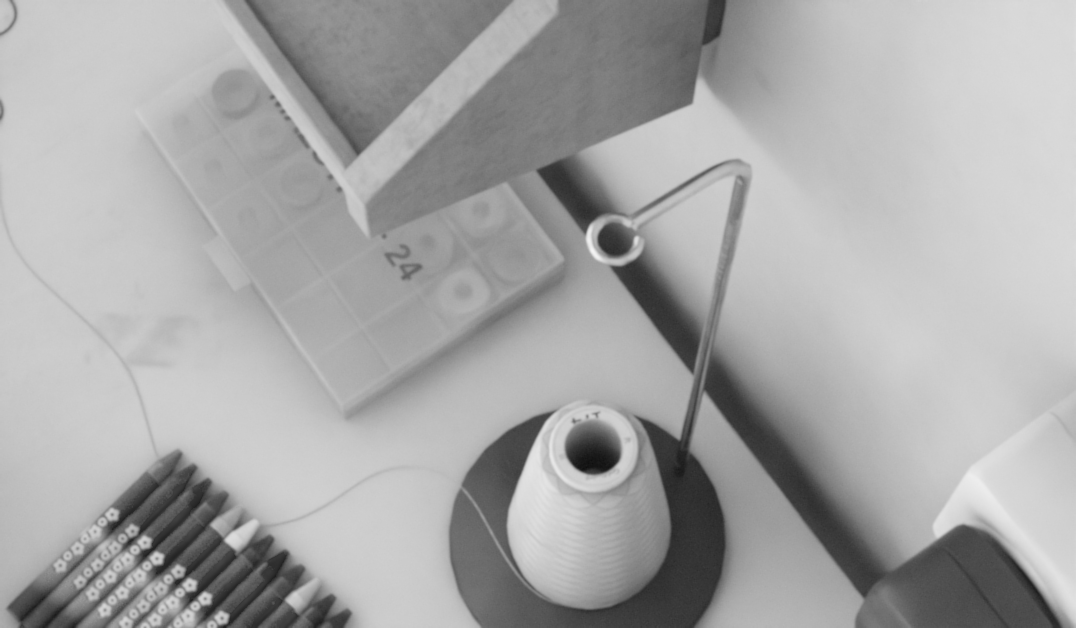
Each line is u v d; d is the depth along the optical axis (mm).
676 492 837
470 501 838
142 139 896
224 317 870
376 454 852
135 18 915
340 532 841
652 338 869
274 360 864
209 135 897
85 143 896
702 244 814
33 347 865
